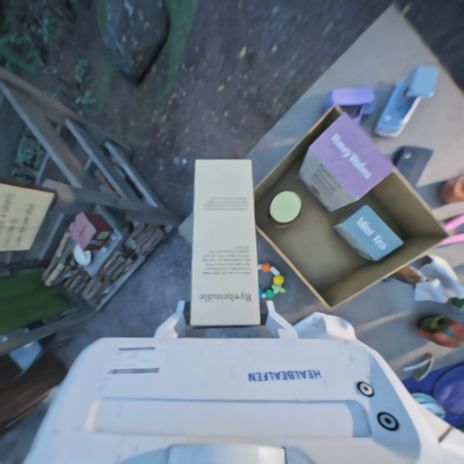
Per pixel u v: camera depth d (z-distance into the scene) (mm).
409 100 371
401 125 388
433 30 906
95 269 891
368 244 413
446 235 335
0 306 1527
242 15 1127
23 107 810
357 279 446
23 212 598
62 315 2207
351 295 408
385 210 437
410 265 461
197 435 81
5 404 2243
